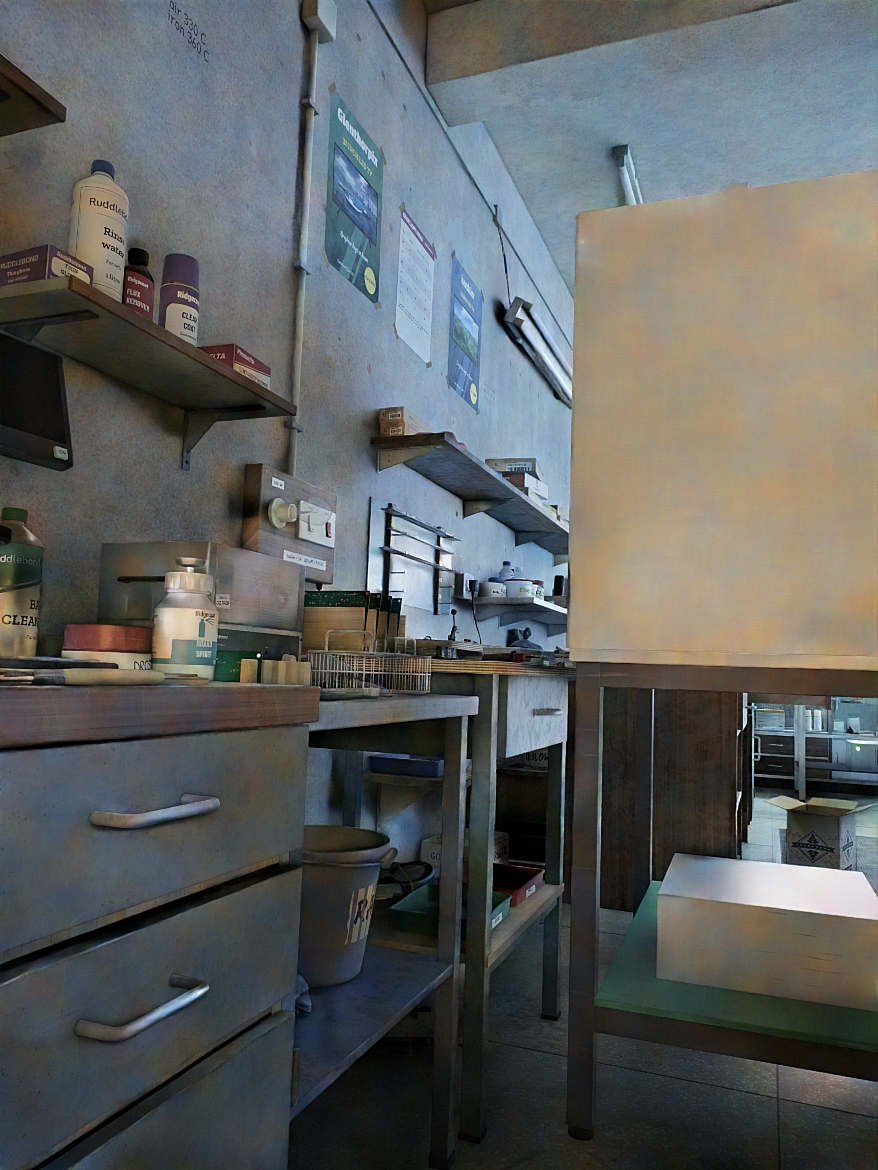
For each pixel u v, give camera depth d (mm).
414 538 2575
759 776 6527
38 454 824
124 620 1215
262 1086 775
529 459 3185
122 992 607
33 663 732
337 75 2224
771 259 1486
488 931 1488
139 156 1526
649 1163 1402
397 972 1336
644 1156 1422
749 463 1465
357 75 2332
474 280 3259
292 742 823
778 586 1430
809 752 6422
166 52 1594
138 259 1403
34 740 530
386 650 1745
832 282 1448
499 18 2711
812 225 1468
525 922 1695
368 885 1298
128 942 612
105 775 591
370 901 1312
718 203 1526
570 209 3955
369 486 2404
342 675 1475
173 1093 664
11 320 1229
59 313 1197
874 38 2510
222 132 1757
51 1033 547
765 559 1441
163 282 1452
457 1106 1563
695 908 1578
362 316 2362
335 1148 1411
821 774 6378
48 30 1333
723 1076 1721
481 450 3339
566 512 3818
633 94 3161
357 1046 1069
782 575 1429
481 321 3334
